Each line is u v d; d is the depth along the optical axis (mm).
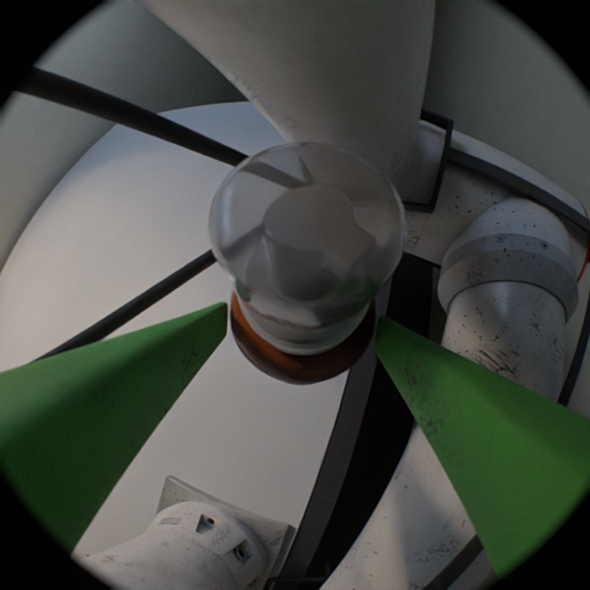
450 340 135
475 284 133
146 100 958
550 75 218
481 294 126
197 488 247
